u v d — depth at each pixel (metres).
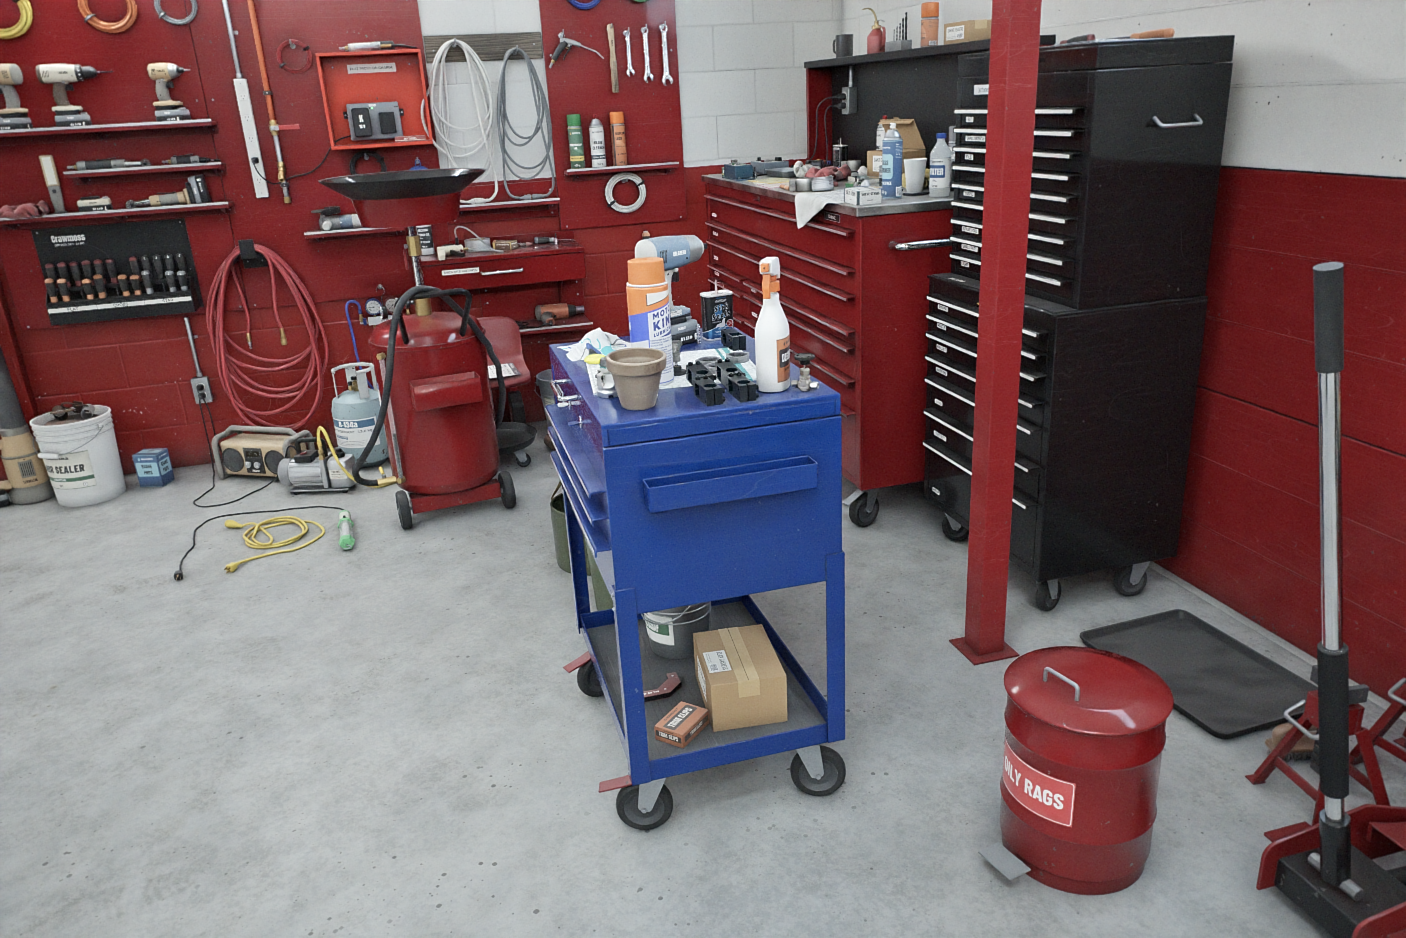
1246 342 2.791
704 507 1.941
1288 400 2.681
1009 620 2.998
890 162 3.333
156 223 4.365
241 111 4.292
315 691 2.827
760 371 1.962
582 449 2.146
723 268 4.781
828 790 2.283
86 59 4.113
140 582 3.562
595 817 2.269
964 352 3.073
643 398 1.890
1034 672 2.005
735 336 2.280
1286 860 1.903
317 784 2.433
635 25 4.636
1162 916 1.920
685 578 1.979
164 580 3.567
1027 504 2.866
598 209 4.855
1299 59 2.502
